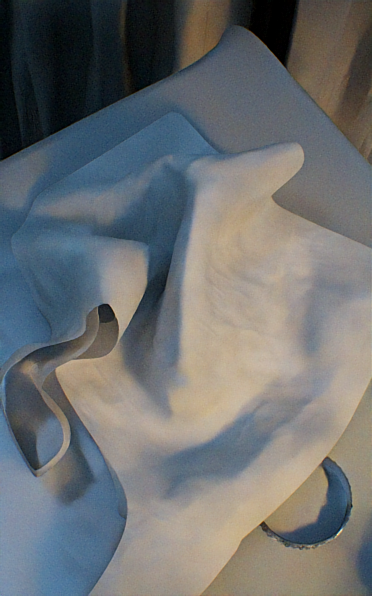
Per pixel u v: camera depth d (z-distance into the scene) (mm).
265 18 969
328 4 946
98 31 1044
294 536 654
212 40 1053
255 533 654
